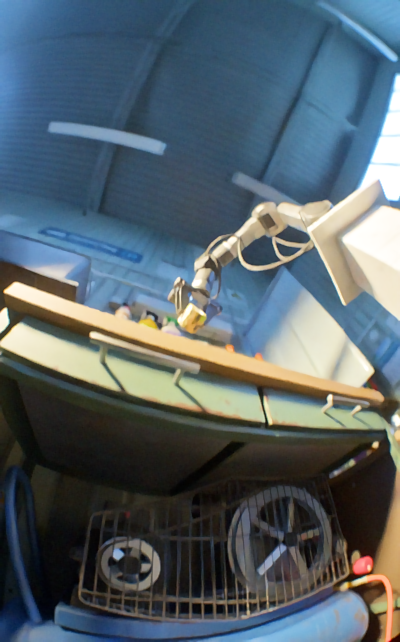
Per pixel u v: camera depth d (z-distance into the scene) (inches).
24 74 59.85
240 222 124.59
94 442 14.74
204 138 99.42
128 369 12.05
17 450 19.18
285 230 126.18
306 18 39.08
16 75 58.17
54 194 111.41
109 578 5.93
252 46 62.89
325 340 86.40
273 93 81.34
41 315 12.25
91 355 11.75
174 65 73.13
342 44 46.97
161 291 66.93
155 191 114.94
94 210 116.20
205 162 106.98
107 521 11.13
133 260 77.90
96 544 8.31
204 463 16.38
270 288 55.34
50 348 10.83
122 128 93.75
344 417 15.13
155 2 39.87
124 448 14.99
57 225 83.15
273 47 61.80
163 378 12.51
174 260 94.68
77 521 15.95
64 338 11.85
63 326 12.69
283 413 13.46
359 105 74.73
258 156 103.40
